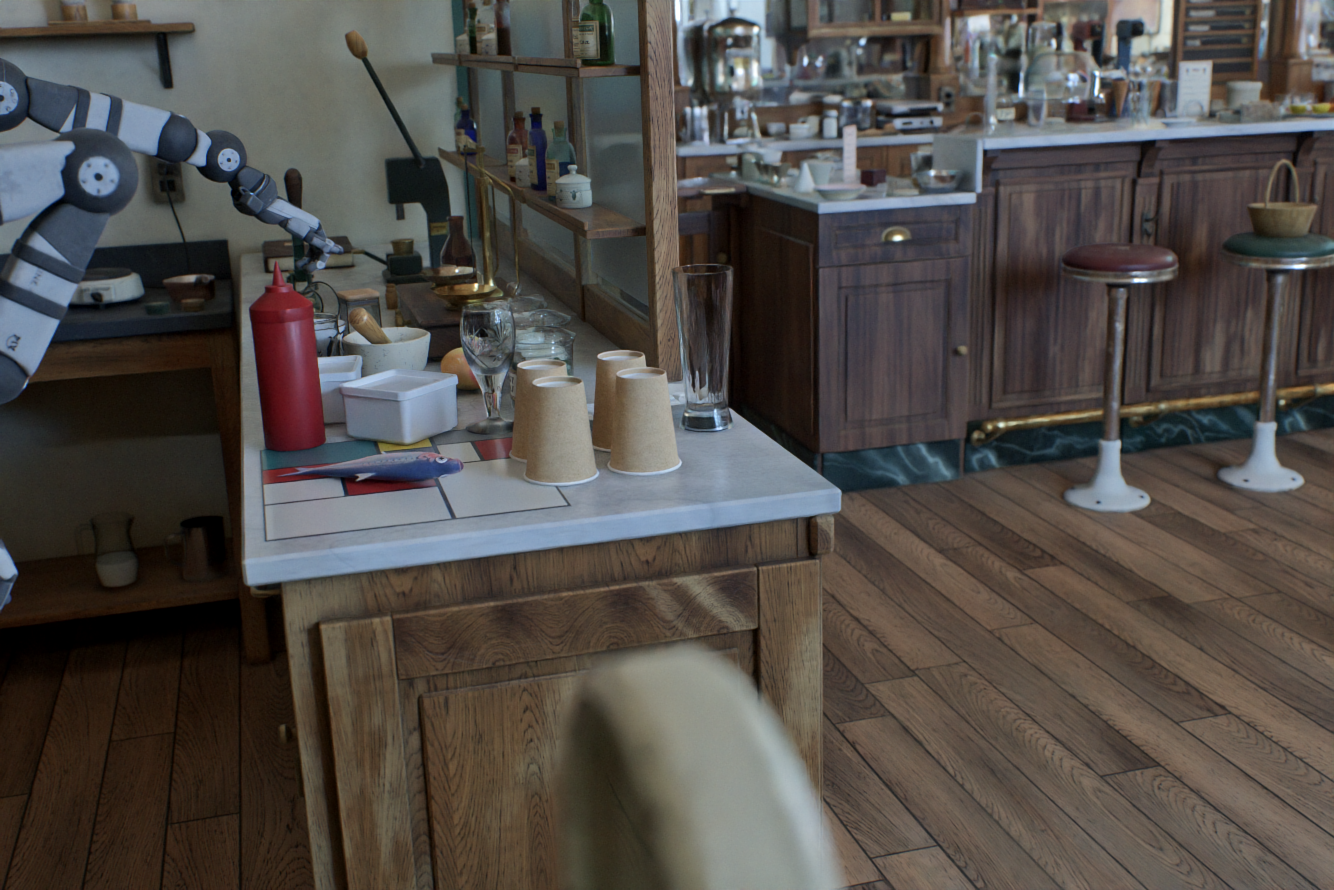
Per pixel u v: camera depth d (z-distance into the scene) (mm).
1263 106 4697
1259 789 2788
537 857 1673
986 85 7205
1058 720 3088
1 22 3418
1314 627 3510
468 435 1933
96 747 3109
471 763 1620
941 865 2572
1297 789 2784
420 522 1592
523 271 3244
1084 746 2974
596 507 1625
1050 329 4769
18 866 2665
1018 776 2865
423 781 1618
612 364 1817
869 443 4605
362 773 1584
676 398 2048
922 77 7214
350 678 1553
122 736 3155
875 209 4384
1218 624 3545
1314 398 4928
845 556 4080
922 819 2722
